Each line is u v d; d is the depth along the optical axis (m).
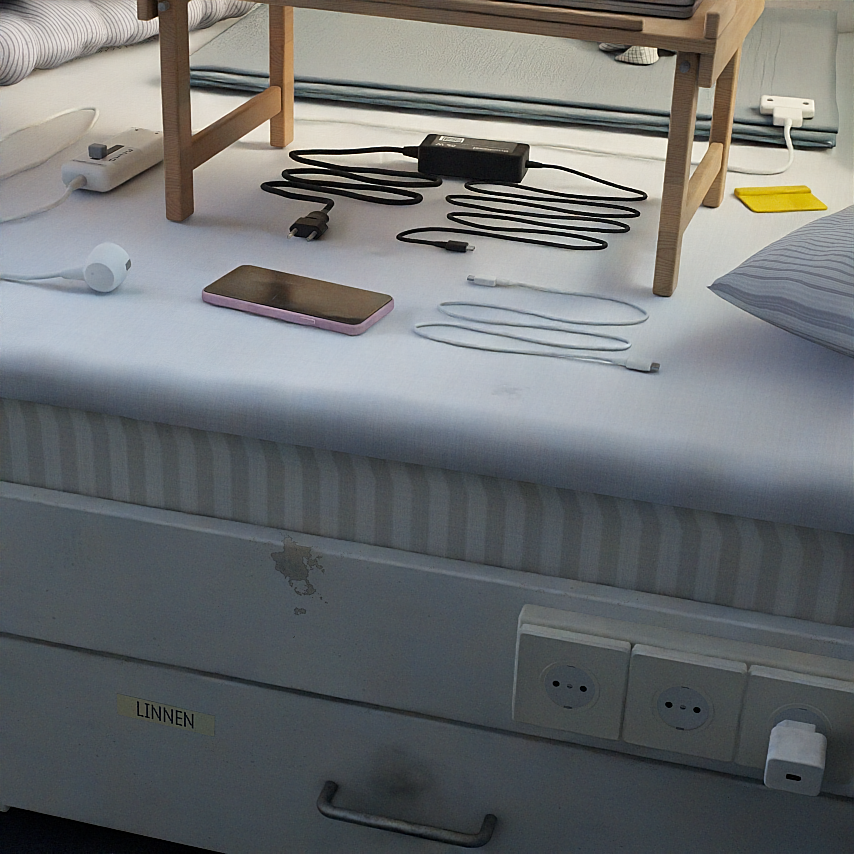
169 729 1.447
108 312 1.396
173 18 1.496
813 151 1.855
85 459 1.373
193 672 1.418
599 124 1.892
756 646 1.245
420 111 1.945
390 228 1.594
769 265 1.315
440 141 1.738
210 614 1.376
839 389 1.306
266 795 1.451
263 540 1.330
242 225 1.590
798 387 1.305
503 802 1.385
